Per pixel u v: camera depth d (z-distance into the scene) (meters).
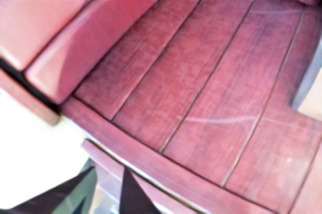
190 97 0.558
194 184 0.447
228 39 0.628
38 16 0.436
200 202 0.426
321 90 0.398
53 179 0.498
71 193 0.095
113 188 0.498
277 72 0.556
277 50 0.587
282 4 0.664
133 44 0.668
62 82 0.559
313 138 0.458
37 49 0.467
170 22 0.690
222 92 0.552
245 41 0.616
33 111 0.494
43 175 0.506
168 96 0.568
